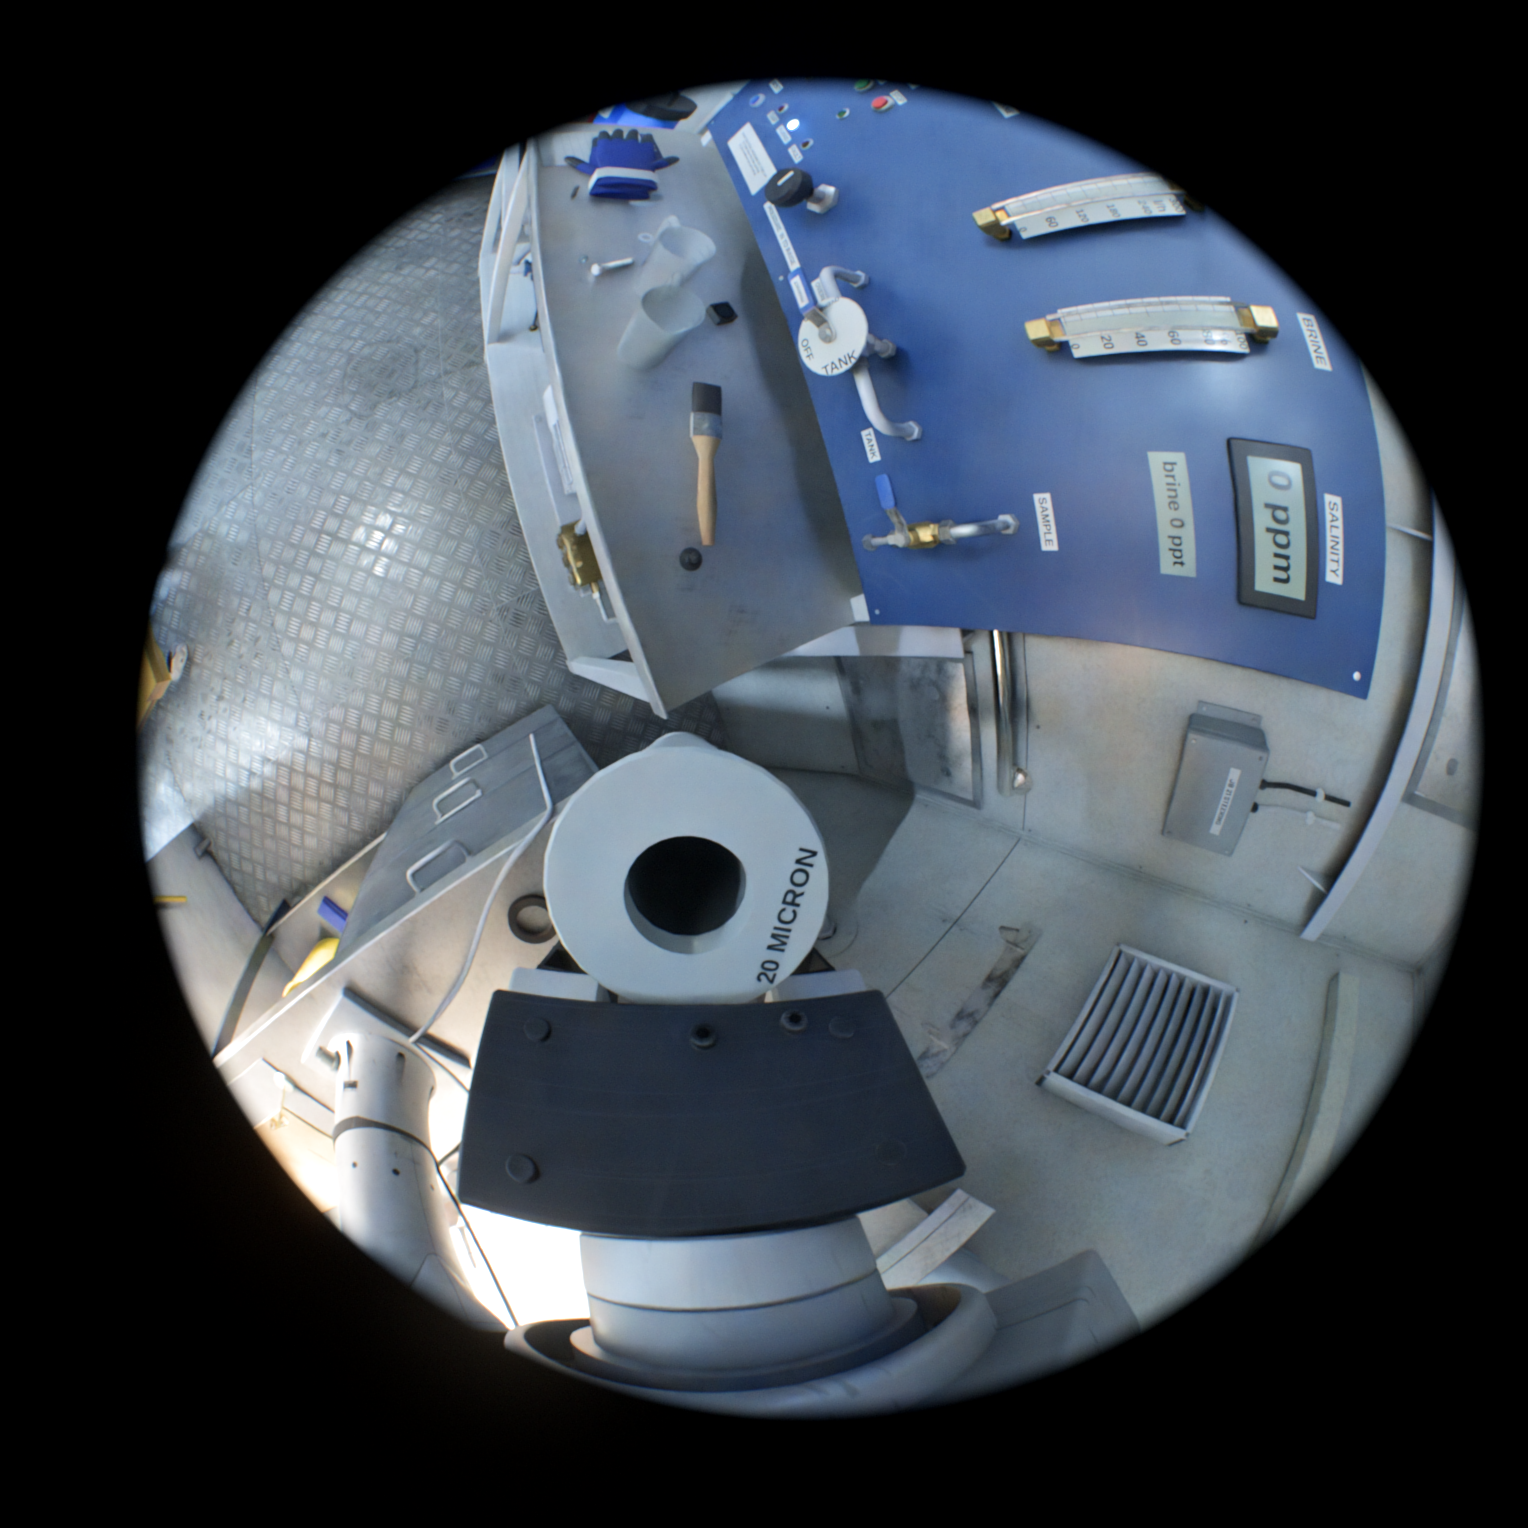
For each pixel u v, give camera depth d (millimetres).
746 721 1397
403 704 783
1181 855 571
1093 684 606
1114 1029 417
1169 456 197
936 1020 579
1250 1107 186
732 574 477
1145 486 232
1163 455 201
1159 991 425
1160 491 223
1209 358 108
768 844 89
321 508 423
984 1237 232
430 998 275
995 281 187
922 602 499
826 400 415
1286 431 93
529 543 852
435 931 284
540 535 865
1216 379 117
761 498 473
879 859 961
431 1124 243
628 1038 69
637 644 406
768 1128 57
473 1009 313
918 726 951
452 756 916
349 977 202
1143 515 249
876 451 417
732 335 364
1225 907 498
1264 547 162
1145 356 152
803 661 1154
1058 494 301
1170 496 218
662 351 323
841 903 872
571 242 168
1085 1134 316
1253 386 93
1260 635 205
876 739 1093
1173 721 508
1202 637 257
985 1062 485
